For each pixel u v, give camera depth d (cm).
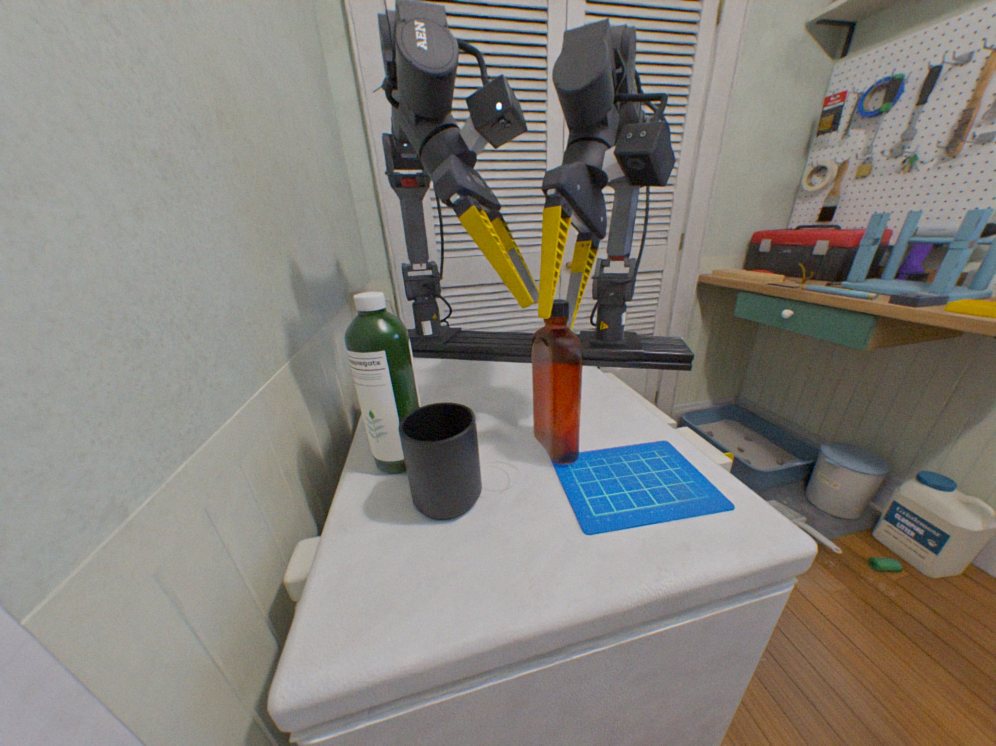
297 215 61.3
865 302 98.6
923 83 112.2
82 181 22.8
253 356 40.5
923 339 106.4
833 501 134.5
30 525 17.7
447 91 34.0
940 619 101.6
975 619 101.4
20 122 19.7
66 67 22.8
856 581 112.6
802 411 164.3
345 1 95.5
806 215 150.0
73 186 22.2
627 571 31.3
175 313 29.3
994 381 106.9
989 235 99.4
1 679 14.5
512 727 32.6
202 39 39.1
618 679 33.9
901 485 119.0
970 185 105.3
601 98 35.9
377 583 31.2
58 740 16.2
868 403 138.6
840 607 105.4
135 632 22.2
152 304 27.0
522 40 110.9
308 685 24.5
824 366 152.5
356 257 108.2
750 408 190.0
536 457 47.0
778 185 151.7
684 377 182.6
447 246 130.1
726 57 124.7
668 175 38.8
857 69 127.6
